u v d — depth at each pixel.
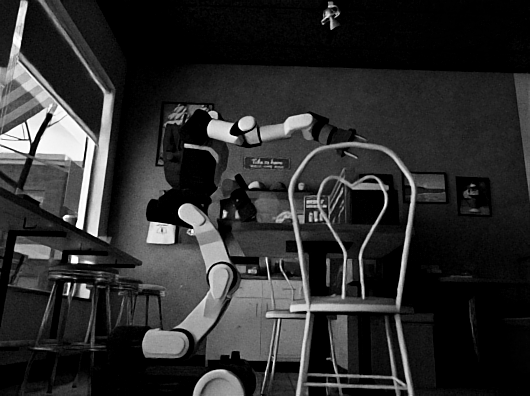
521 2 4.136
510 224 4.776
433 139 5.019
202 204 2.474
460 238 4.730
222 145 2.290
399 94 5.159
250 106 5.097
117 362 2.059
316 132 1.958
